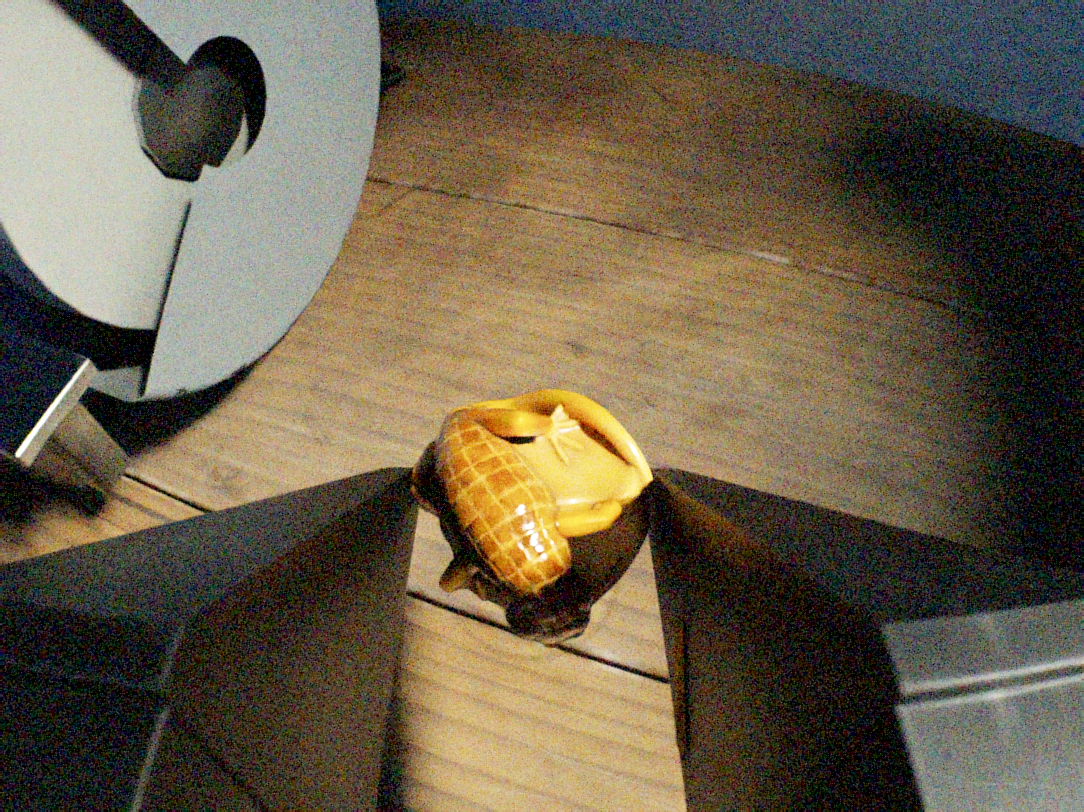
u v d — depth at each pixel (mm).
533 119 392
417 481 122
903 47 400
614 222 335
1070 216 332
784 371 276
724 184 349
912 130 379
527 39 455
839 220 330
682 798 186
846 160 360
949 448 250
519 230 333
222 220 204
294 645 61
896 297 298
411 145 382
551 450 122
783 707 56
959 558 56
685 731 93
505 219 338
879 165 357
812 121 384
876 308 294
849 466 248
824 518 77
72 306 173
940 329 286
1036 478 239
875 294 299
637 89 408
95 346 224
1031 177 353
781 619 59
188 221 190
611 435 121
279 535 67
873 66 419
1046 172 356
